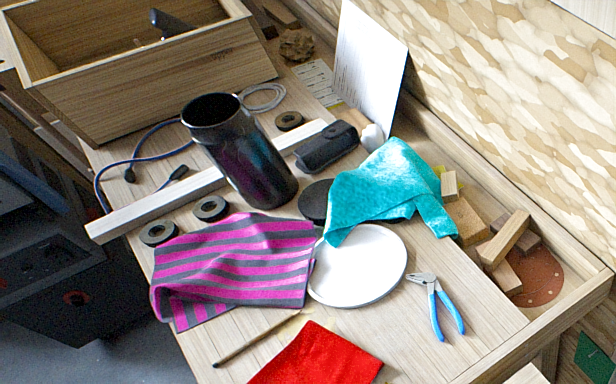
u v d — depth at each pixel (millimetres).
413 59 855
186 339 651
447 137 891
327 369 621
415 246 746
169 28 870
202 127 629
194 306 677
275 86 959
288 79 981
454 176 867
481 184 896
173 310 671
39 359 1609
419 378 625
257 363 633
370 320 672
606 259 727
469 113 804
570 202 710
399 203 760
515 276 755
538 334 677
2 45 1033
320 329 639
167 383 1568
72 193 1513
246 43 894
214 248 733
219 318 670
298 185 805
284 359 624
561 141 630
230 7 960
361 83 972
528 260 804
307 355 630
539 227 801
